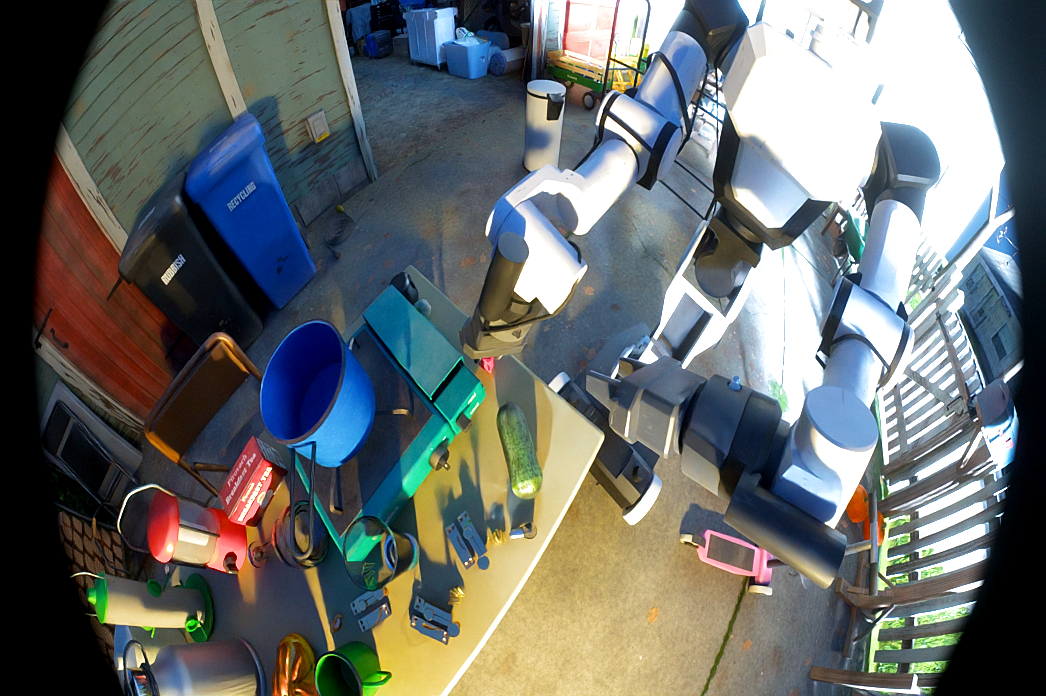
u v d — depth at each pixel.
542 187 0.325
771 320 1.629
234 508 0.302
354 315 1.472
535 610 0.882
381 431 0.410
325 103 1.459
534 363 1.391
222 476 0.923
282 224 1.217
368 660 0.274
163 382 0.983
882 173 0.182
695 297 0.575
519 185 0.310
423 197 2.012
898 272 0.163
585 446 0.496
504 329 0.369
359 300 1.524
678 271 0.584
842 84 0.174
